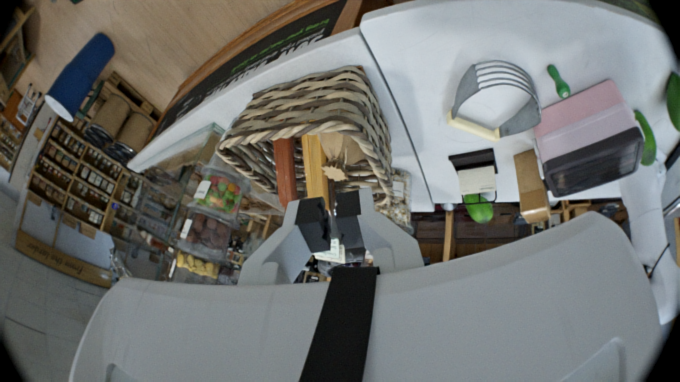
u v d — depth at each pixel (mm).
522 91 242
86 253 2399
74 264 2073
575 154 186
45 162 1493
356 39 259
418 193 639
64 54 932
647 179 134
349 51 280
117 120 1529
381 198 400
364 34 250
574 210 974
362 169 442
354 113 259
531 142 324
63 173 1857
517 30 168
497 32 184
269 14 867
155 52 1193
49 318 725
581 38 118
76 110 913
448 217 1498
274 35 679
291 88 335
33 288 777
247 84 373
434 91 307
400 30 232
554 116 225
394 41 249
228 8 911
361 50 274
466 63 244
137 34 1001
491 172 415
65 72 682
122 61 1239
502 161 404
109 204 2761
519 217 1086
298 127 254
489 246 1605
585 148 171
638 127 86
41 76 1100
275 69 332
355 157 326
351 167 452
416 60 267
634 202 173
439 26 210
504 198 541
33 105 1374
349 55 286
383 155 338
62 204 1968
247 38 921
